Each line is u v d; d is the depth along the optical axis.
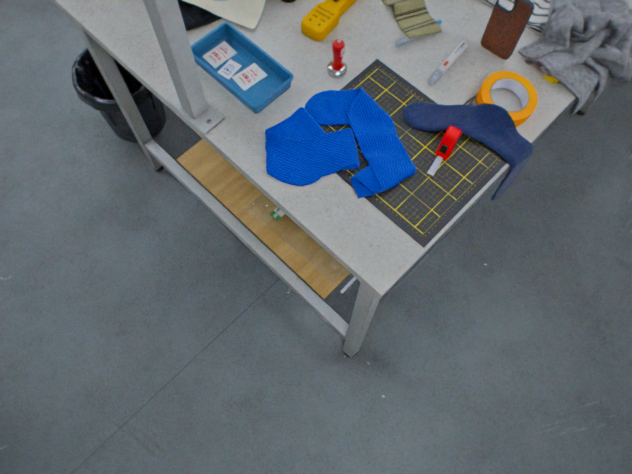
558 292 1.850
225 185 1.783
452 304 1.833
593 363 1.757
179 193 1.996
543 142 2.085
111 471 1.629
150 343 1.780
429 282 1.864
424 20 1.199
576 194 1.997
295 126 1.087
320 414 1.694
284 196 1.037
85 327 1.800
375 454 1.649
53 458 1.643
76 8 1.222
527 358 1.763
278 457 1.645
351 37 1.190
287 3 1.228
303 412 1.696
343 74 1.140
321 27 1.162
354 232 1.008
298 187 1.045
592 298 1.842
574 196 1.994
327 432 1.674
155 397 1.713
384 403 1.707
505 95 1.130
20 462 1.639
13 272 1.875
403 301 1.837
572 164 2.047
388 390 1.723
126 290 1.851
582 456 1.648
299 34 1.193
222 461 1.641
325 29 1.163
